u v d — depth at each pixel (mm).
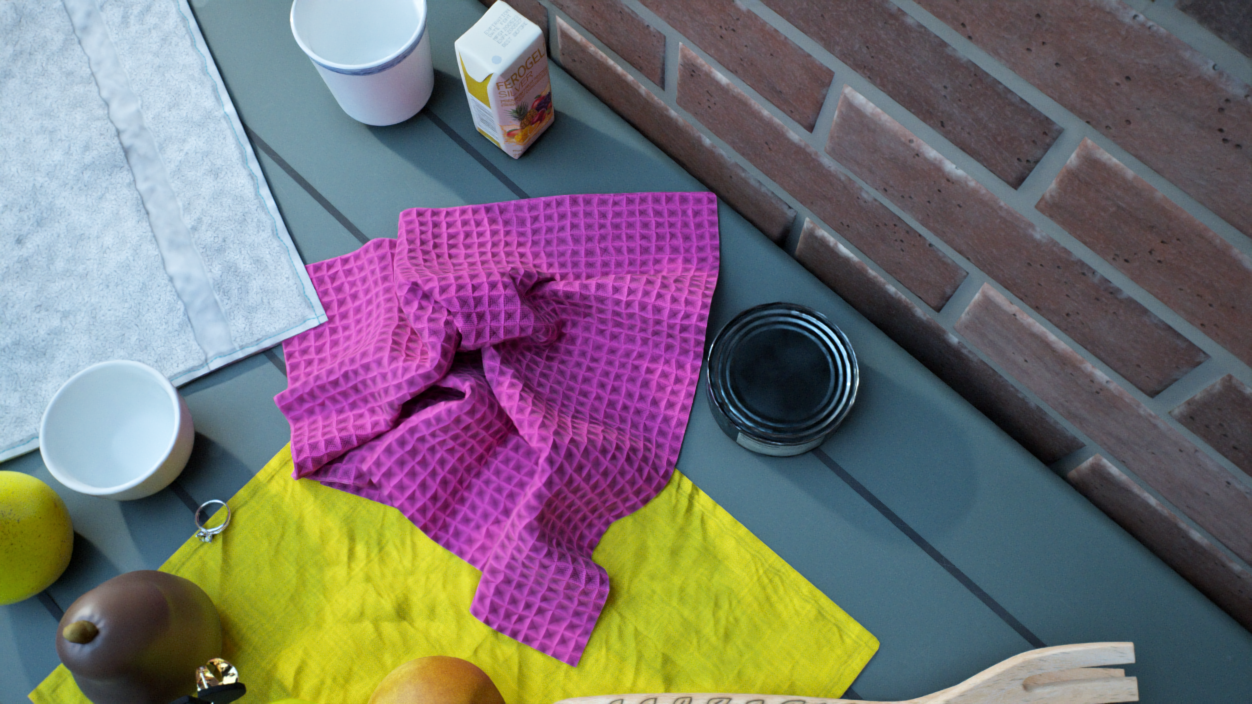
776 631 615
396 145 729
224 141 727
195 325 677
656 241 699
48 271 683
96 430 647
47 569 595
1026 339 623
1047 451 704
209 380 673
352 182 720
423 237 688
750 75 641
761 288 690
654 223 704
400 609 623
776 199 727
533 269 686
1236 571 640
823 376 638
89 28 758
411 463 625
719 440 656
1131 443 622
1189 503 623
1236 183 432
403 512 623
